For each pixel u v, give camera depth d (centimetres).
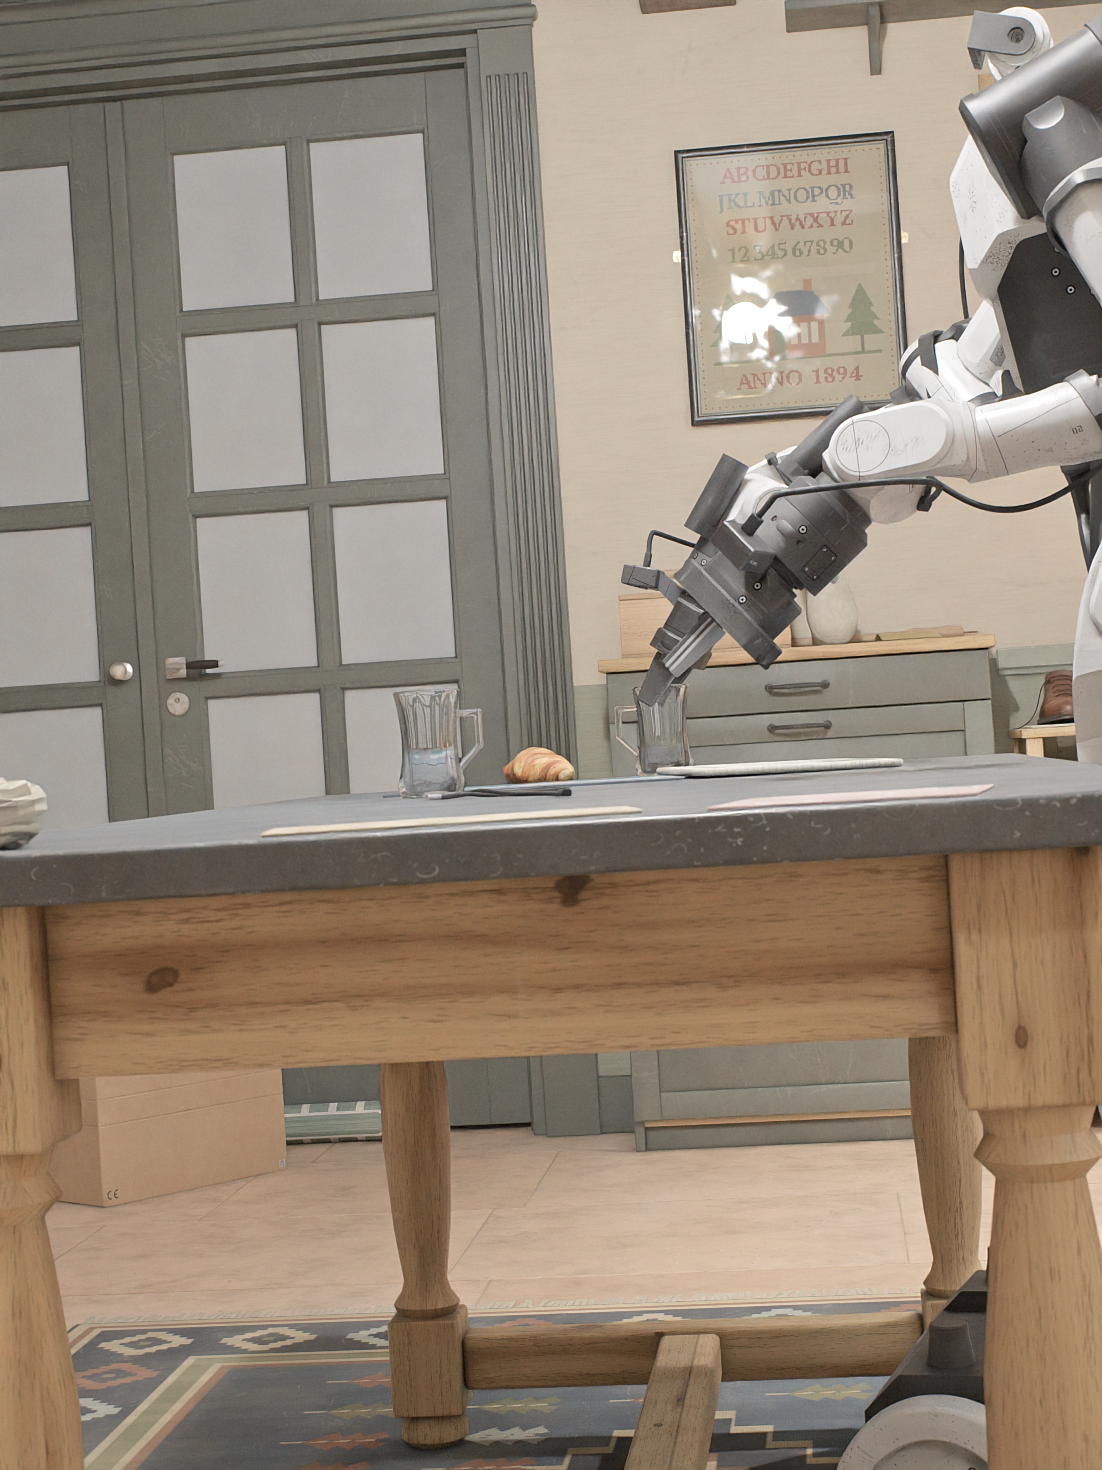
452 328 549.0
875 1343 291.4
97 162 558.0
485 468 548.3
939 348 286.6
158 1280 408.5
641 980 147.9
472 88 537.2
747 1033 147.2
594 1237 421.4
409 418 552.0
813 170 527.8
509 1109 548.3
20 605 562.3
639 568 289.5
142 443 556.0
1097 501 243.9
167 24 541.9
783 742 501.0
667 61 532.4
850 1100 499.2
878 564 527.8
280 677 553.8
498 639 548.2
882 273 526.2
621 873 148.1
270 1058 150.5
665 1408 261.4
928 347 286.2
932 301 526.3
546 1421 306.0
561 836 138.4
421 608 551.9
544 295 533.0
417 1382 296.0
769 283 528.9
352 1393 325.4
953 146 525.7
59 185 560.8
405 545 552.3
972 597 525.6
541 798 207.0
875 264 526.4
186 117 555.7
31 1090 149.1
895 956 146.2
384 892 149.7
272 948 150.5
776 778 231.1
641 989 147.9
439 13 534.1
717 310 530.2
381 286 552.6
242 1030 150.7
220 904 150.8
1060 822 135.3
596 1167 491.1
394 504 552.5
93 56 542.6
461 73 548.6
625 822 138.1
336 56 540.6
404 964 149.6
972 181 241.5
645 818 138.1
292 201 552.8
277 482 555.5
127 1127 485.1
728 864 137.5
